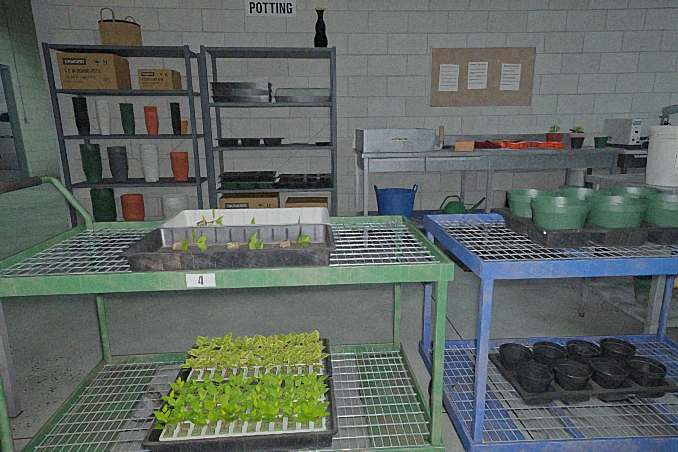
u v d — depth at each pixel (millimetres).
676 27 4690
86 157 4191
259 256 1158
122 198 4357
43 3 4243
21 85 8686
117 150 4249
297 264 1173
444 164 4053
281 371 1613
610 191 1550
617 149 4100
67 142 4539
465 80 4647
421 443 1367
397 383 1673
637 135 4442
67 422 1488
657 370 1575
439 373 1242
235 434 1304
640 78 4785
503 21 4555
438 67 4598
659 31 4687
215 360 1594
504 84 4683
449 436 1716
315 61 4517
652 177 2171
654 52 4733
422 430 1423
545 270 1178
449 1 4475
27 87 8863
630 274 1197
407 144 4017
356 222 1740
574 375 1579
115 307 2937
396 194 4153
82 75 3980
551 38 4626
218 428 1328
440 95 4664
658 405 1517
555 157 4119
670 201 1466
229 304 2958
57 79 4399
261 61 4482
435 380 1247
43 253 1361
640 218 1334
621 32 4662
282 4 4373
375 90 4623
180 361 1795
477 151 4018
